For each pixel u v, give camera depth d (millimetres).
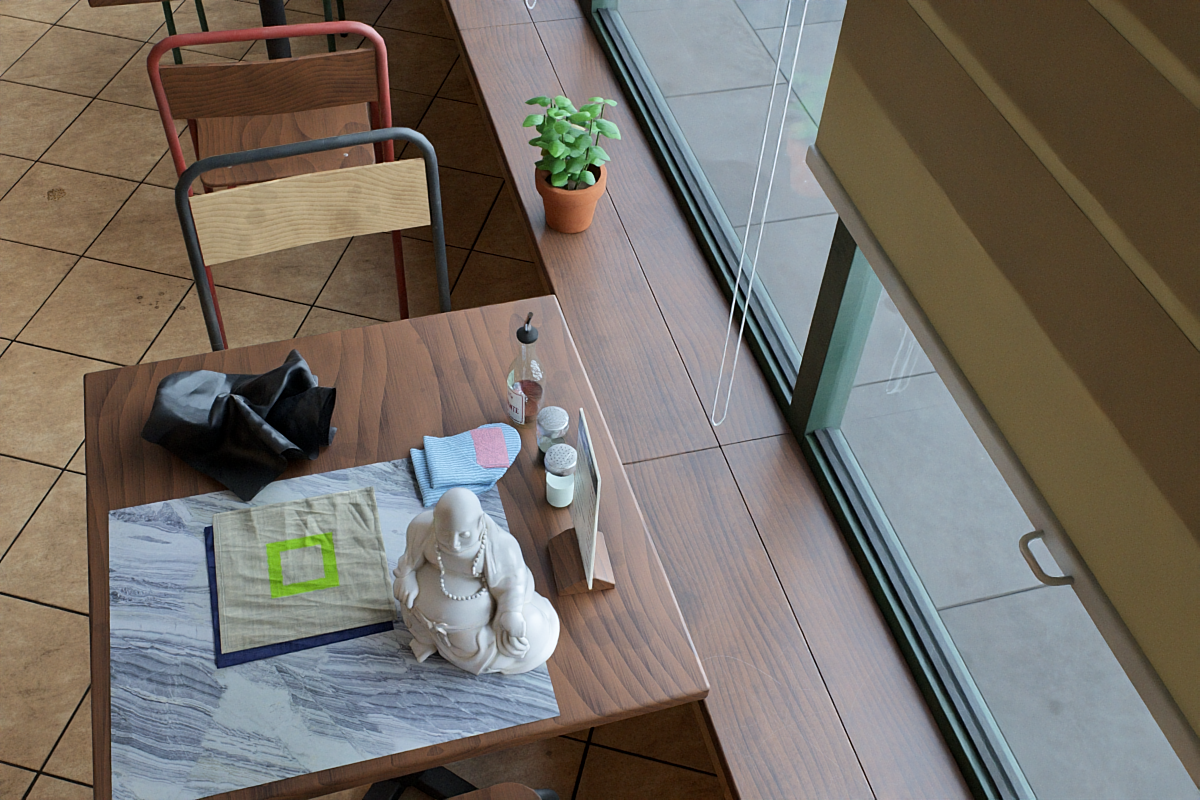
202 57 3554
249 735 1349
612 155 2293
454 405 1694
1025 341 1033
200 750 1335
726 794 2093
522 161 2267
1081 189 928
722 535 1711
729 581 1660
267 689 1388
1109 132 886
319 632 1438
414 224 2083
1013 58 985
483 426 1663
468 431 1648
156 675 1393
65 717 2150
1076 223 939
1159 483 894
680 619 1479
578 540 1507
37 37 3581
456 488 1345
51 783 2068
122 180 3157
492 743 1361
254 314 2850
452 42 3674
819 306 1676
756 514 1739
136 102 3389
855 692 1555
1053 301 984
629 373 1914
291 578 1487
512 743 1372
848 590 1660
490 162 3286
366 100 2323
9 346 2747
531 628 1389
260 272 2948
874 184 1252
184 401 1624
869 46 1214
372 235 3060
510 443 1645
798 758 1490
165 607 1453
